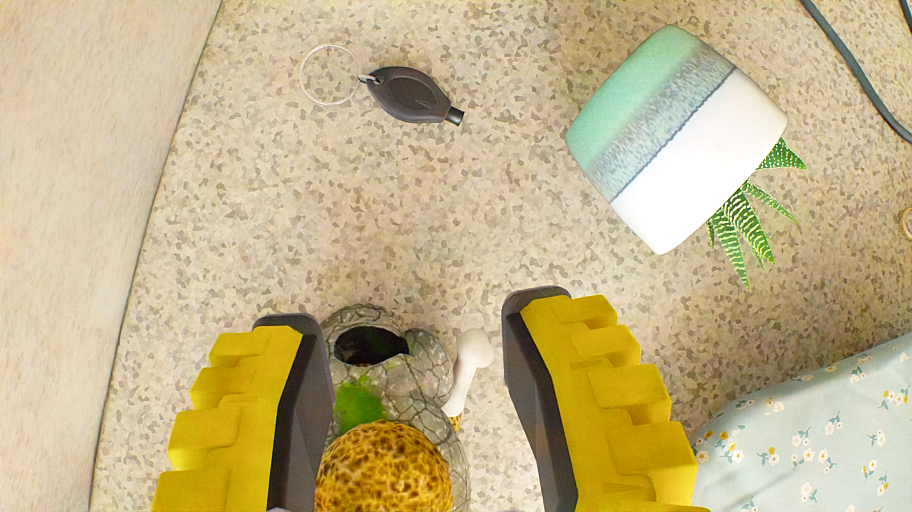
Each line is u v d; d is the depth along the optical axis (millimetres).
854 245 334
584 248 322
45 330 229
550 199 322
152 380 304
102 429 301
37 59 178
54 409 248
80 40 201
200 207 309
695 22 332
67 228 231
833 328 331
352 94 310
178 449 100
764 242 255
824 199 334
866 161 337
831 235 333
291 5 317
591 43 327
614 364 116
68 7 185
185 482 93
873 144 338
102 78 226
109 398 302
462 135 320
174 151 310
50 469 251
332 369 244
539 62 325
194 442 100
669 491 92
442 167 319
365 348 266
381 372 241
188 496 90
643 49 255
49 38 180
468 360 280
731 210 268
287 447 102
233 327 308
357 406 236
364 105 317
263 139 313
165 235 307
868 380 277
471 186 319
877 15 343
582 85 326
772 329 328
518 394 129
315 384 125
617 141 260
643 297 323
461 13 323
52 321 234
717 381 324
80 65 206
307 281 312
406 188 317
